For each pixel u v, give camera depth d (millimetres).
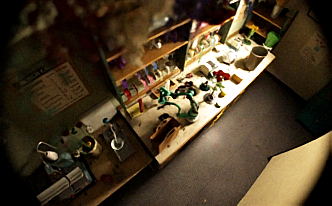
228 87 1888
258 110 2760
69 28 195
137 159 1501
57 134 203
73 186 1233
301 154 1503
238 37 2359
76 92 1101
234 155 2320
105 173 1417
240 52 2250
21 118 899
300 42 2339
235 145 2404
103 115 1540
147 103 1728
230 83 1924
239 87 1896
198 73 1992
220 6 444
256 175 2161
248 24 2406
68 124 1276
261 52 1947
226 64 2100
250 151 2356
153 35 929
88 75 1085
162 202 1959
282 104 2849
